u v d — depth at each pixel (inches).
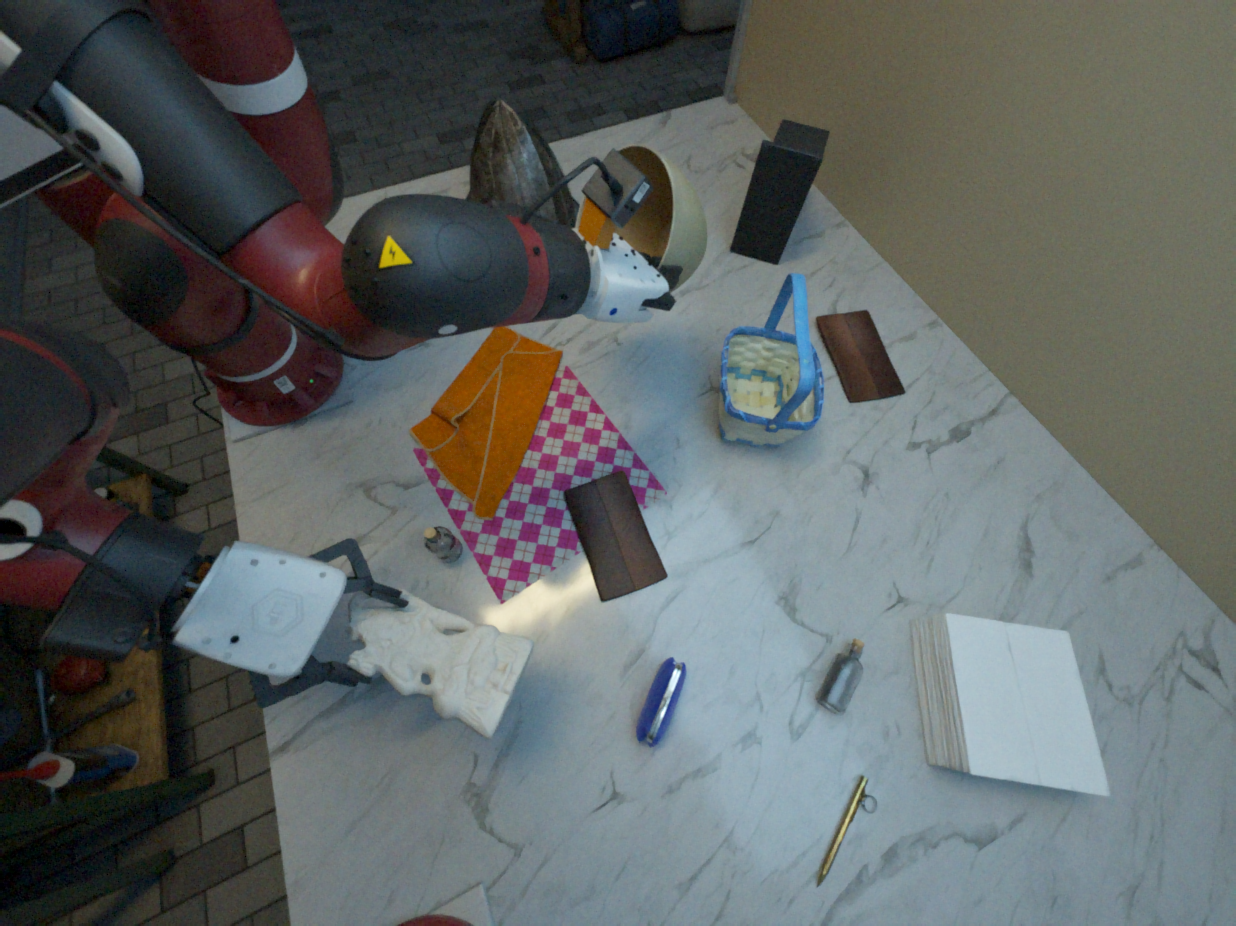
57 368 10.87
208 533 65.84
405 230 11.90
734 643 27.88
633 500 31.05
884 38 34.27
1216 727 26.42
